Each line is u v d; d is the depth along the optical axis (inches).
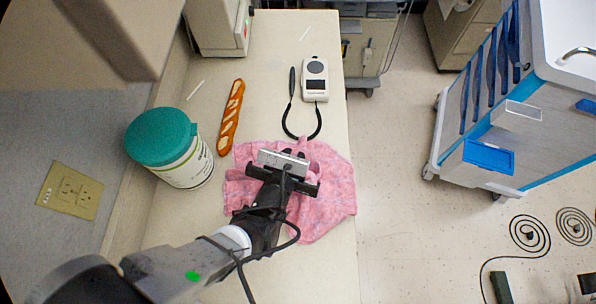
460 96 54.62
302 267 22.25
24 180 13.67
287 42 34.01
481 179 46.96
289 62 32.47
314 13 36.58
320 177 25.54
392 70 78.79
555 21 33.58
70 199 16.32
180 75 30.12
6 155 12.70
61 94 15.95
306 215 23.17
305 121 28.70
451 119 55.56
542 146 40.89
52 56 4.86
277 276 21.92
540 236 57.63
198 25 28.29
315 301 21.12
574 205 60.76
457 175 48.74
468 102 49.45
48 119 15.10
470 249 56.42
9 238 12.70
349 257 22.63
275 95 30.22
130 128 19.99
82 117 17.57
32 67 5.10
